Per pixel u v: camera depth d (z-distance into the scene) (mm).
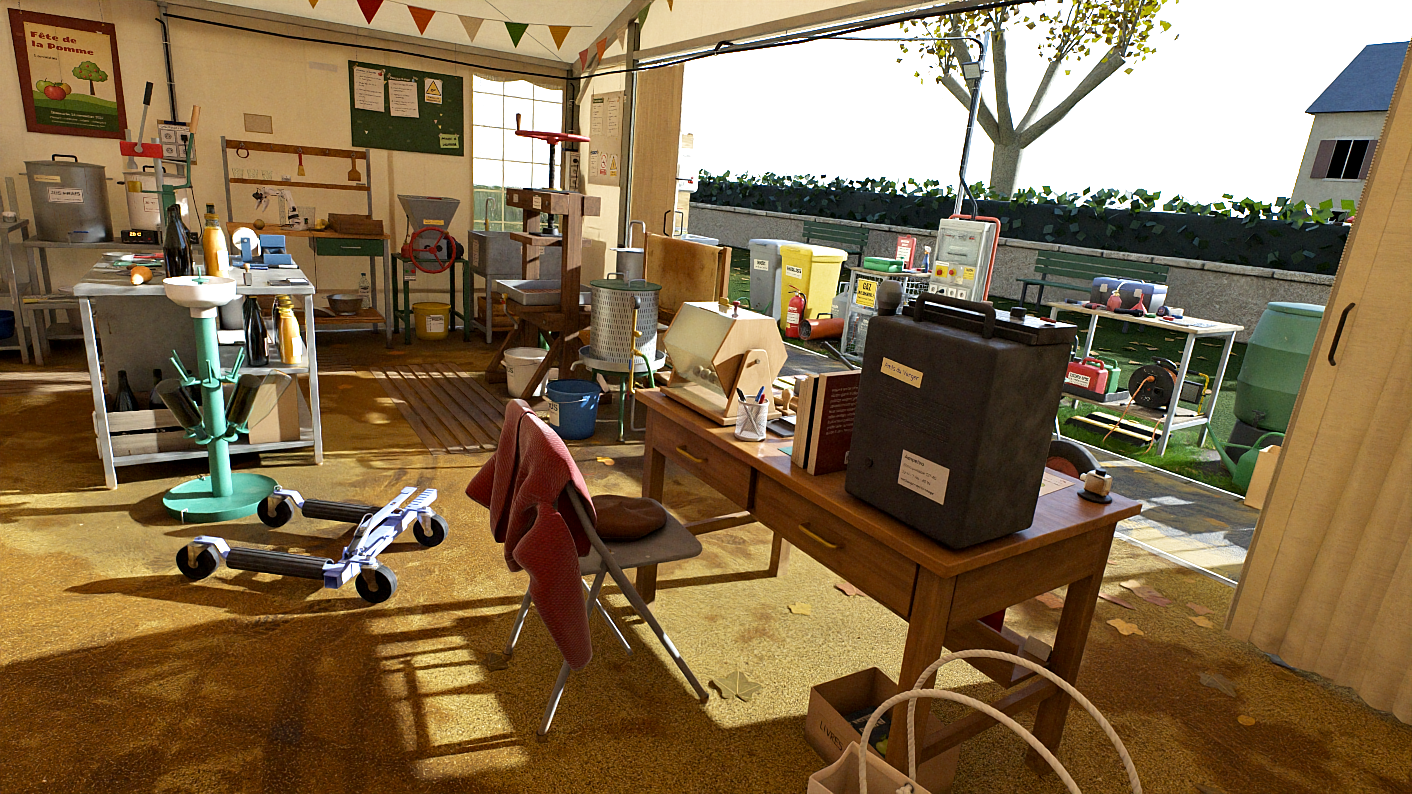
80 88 4761
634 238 5848
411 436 3802
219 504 2831
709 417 1994
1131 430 4911
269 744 1751
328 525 2813
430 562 2611
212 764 1681
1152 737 2023
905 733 1457
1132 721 2081
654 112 5416
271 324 3855
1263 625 2413
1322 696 2266
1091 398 4823
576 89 6454
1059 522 1522
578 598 1683
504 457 1822
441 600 2388
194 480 2998
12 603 2194
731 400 1951
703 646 2261
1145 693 2210
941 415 1328
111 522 2704
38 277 4920
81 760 1662
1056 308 4930
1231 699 2215
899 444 1420
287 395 3232
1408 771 1973
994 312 1299
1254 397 4157
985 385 1249
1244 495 3940
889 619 2491
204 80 5105
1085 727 2041
